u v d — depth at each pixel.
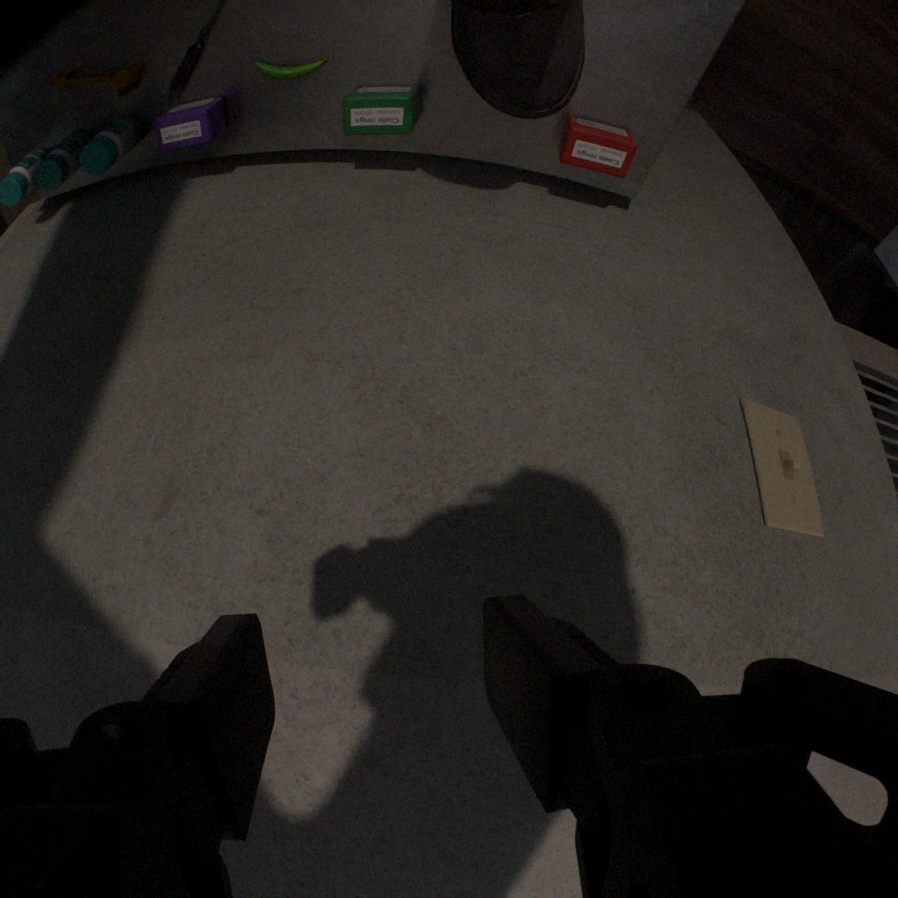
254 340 0.279
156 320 0.267
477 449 0.289
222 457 0.253
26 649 0.188
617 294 0.363
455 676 0.249
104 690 0.199
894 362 0.578
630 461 0.311
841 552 0.340
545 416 0.307
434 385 0.296
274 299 0.292
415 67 0.247
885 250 0.945
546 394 0.312
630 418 0.322
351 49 0.219
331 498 0.261
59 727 0.183
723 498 0.322
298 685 0.230
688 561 0.299
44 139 0.172
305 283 0.301
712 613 0.293
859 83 0.471
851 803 0.278
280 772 0.214
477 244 0.348
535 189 0.396
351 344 0.293
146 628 0.216
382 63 0.239
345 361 0.288
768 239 0.494
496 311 0.326
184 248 0.291
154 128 0.238
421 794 0.227
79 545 0.216
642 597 0.285
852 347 0.568
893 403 1.479
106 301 0.262
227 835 0.051
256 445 0.260
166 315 0.270
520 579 0.272
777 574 0.315
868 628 0.327
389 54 0.230
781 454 0.343
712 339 0.375
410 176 0.367
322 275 0.306
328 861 0.205
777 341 0.405
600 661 0.070
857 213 0.893
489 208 0.369
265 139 0.299
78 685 0.195
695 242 0.430
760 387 0.371
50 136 0.173
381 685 0.239
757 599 0.305
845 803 0.277
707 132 0.640
